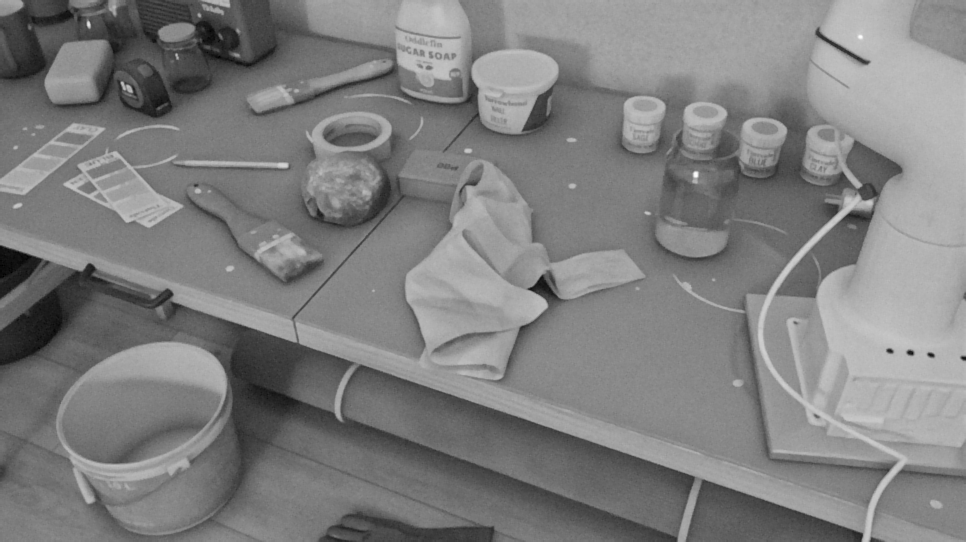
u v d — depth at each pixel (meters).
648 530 1.516
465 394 0.799
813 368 0.714
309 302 0.861
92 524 1.553
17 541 1.530
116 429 1.625
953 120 0.570
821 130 0.988
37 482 1.627
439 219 0.965
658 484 1.453
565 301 0.854
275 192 1.014
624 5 1.122
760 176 1.011
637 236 0.933
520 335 0.818
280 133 1.119
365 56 1.288
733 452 0.706
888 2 0.621
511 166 1.046
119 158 1.076
